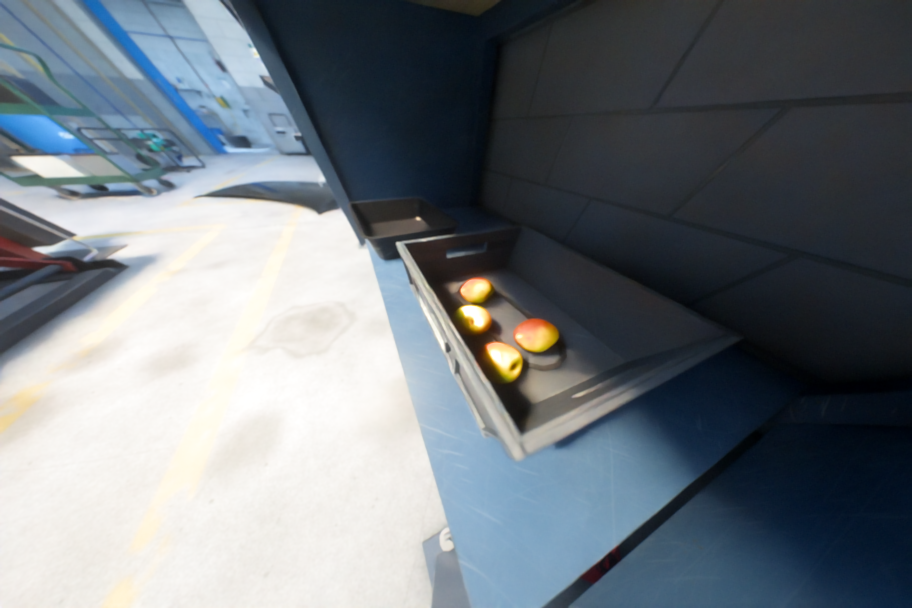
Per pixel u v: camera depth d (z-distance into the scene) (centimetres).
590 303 34.2
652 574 19.6
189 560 27.4
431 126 72.6
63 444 37.0
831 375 30.8
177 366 49.4
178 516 30.5
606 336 33.8
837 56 22.8
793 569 16.1
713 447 24.7
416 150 77.2
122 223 119.1
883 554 15.0
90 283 70.8
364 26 50.6
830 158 25.1
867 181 23.8
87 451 36.3
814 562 16.0
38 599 25.0
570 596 25.8
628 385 16.0
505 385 28.9
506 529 19.3
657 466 23.2
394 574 26.9
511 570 17.5
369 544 28.8
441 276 47.4
